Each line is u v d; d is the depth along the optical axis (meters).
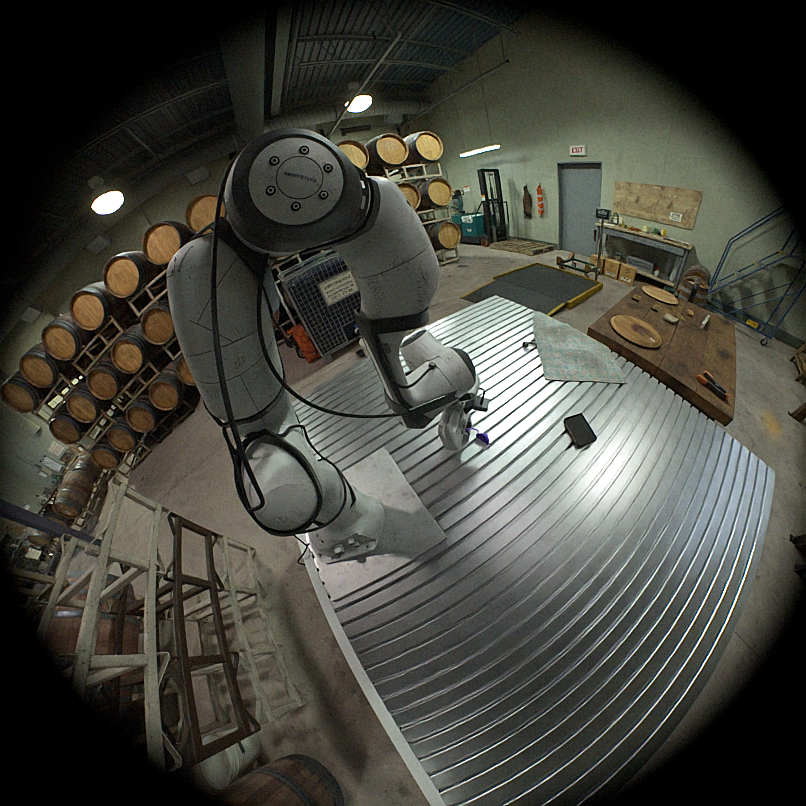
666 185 1.383
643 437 0.493
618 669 0.197
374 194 0.155
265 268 0.166
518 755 0.147
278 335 3.909
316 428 0.843
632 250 2.599
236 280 0.155
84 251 1.617
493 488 0.556
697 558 0.249
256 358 0.205
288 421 0.327
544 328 0.907
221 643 0.587
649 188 1.617
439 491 0.589
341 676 0.764
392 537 0.528
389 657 0.351
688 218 1.416
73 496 1.769
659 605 0.238
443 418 0.561
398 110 2.814
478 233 4.768
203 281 0.133
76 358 1.370
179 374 2.634
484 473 0.588
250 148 0.071
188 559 1.366
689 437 0.425
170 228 1.501
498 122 2.585
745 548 0.191
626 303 0.932
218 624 0.653
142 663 0.255
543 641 0.295
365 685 0.303
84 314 1.238
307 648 0.886
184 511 1.749
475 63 1.671
